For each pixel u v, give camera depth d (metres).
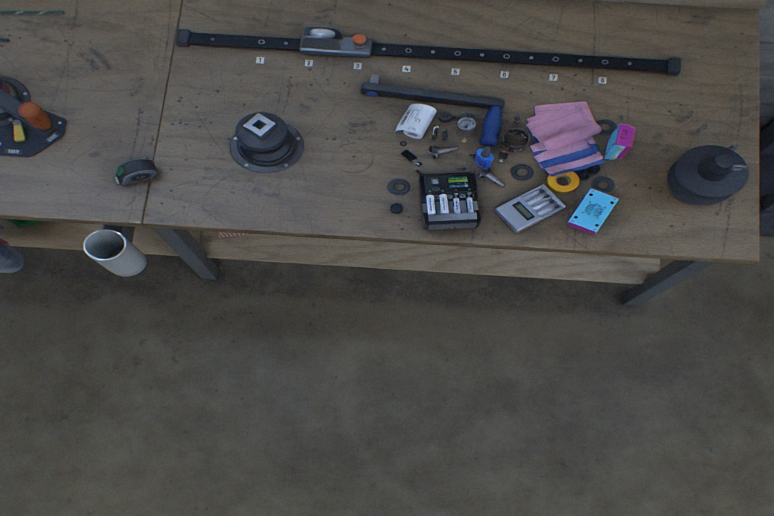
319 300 3.037
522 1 2.327
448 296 3.043
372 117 2.243
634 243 2.165
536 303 3.039
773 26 2.476
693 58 2.289
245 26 2.304
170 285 3.047
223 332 3.008
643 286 2.806
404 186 2.192
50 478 2.885
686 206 2.189
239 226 2.169
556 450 2.917
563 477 2.896
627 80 2.272
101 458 2.902
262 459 2.904
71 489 2.877
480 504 2.873
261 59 2.280
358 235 2.165
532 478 2.894
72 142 2.221
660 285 2.679
